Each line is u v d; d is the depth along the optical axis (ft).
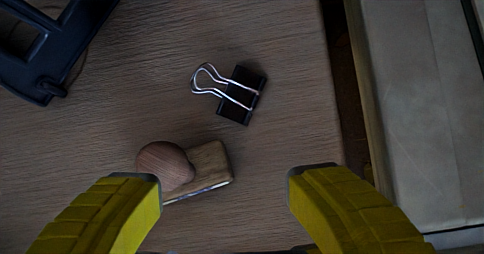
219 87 1.308
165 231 1.286
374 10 1.266
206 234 1.268
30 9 1.113
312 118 1.259
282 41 1.295
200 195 1.282
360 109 3.992
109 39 1.375
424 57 1.232
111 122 1.345
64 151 1.358
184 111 1.315
